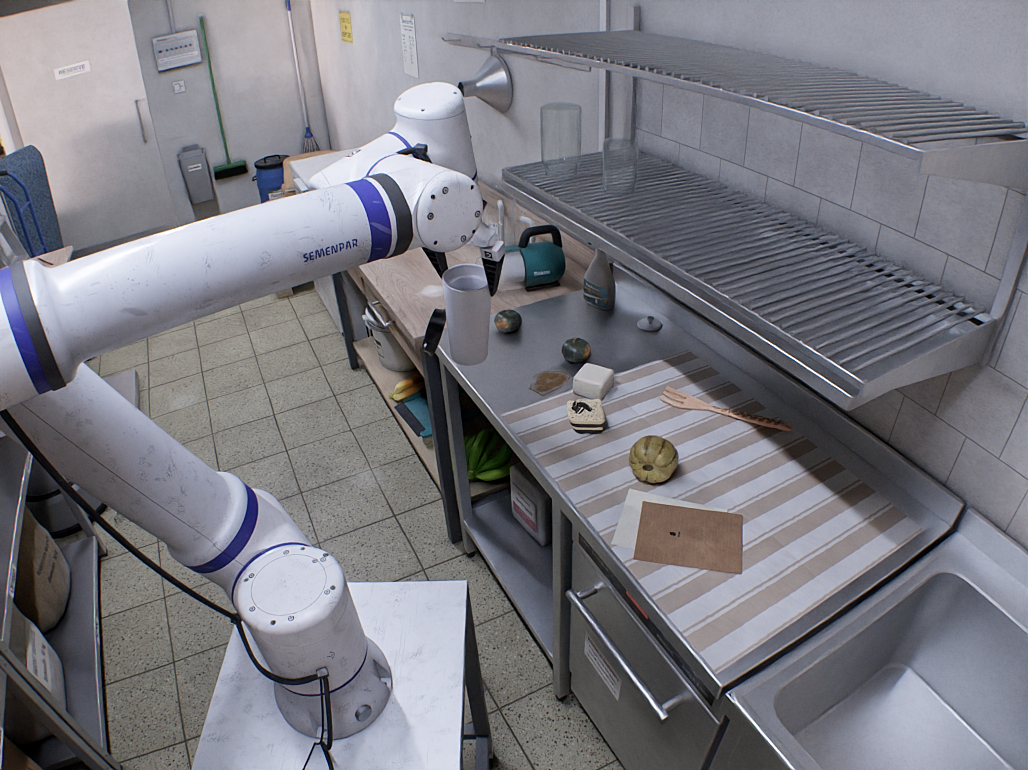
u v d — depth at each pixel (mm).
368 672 992
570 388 1555
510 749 1720
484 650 1989
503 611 2109
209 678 1894
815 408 1402
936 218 1013
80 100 3915
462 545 2346
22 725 1473
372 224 718
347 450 2794
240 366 3377
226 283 632
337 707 952
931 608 1112
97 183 4273
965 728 1070
